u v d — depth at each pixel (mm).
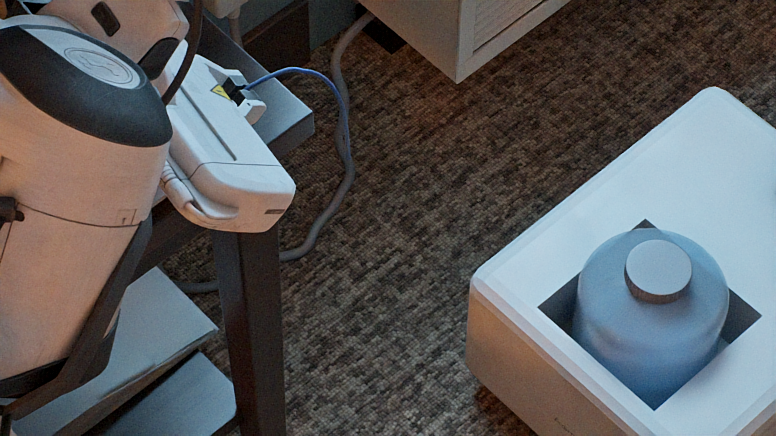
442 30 2021
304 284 2060
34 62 973
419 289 2058
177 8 1080
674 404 1749
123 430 1753
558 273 1829
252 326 1619
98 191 968
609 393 1758
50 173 960
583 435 1827
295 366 2003
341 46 2195
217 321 2033
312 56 2239
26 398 990
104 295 995
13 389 979
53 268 977
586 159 2157
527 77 2223
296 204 2119
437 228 2102
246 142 1168
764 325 1798
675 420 1740
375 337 2023
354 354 2011
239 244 1515
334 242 2091
